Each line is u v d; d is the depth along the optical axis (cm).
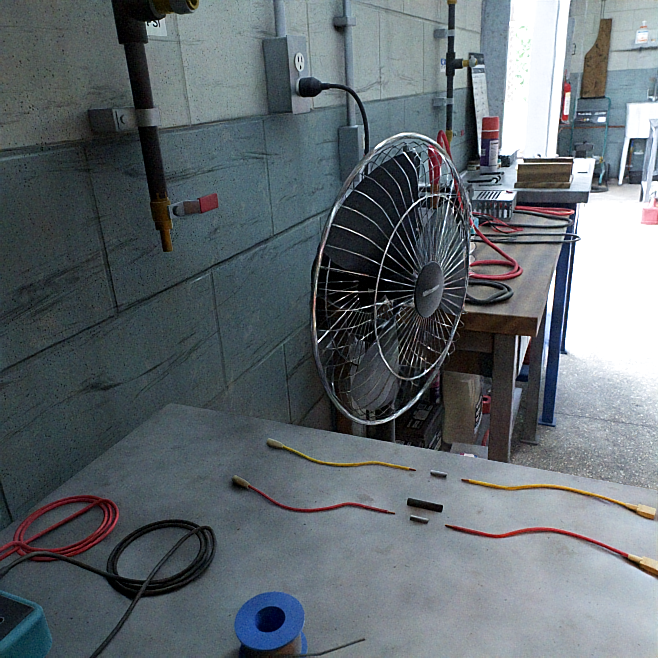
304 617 41.2
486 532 52.2
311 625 44.2
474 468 60.7
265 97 100.6
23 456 63.5
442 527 53.0
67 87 63.7
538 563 48.6
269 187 104.9
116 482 61.8
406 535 52.3
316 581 48.0
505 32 256.1
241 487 59.9
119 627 44.5
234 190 94.9
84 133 66.4
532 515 53.8
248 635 40.1
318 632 43.6
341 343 132.5
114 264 72.6
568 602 44.9
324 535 52.9
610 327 318.6
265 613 42.4
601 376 268.6
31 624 41.3
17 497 63.3
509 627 43.1
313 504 56.8
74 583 49.3
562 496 56.0
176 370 86.0
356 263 79.3
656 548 49.5
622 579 46.7
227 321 97.0
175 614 45.8
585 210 584.6
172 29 77.8
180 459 65.0
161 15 63.4
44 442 65.8
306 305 124.0
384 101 154.4
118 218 72.4
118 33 64.5
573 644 41.6
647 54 688.8
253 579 48.6
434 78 195.9
